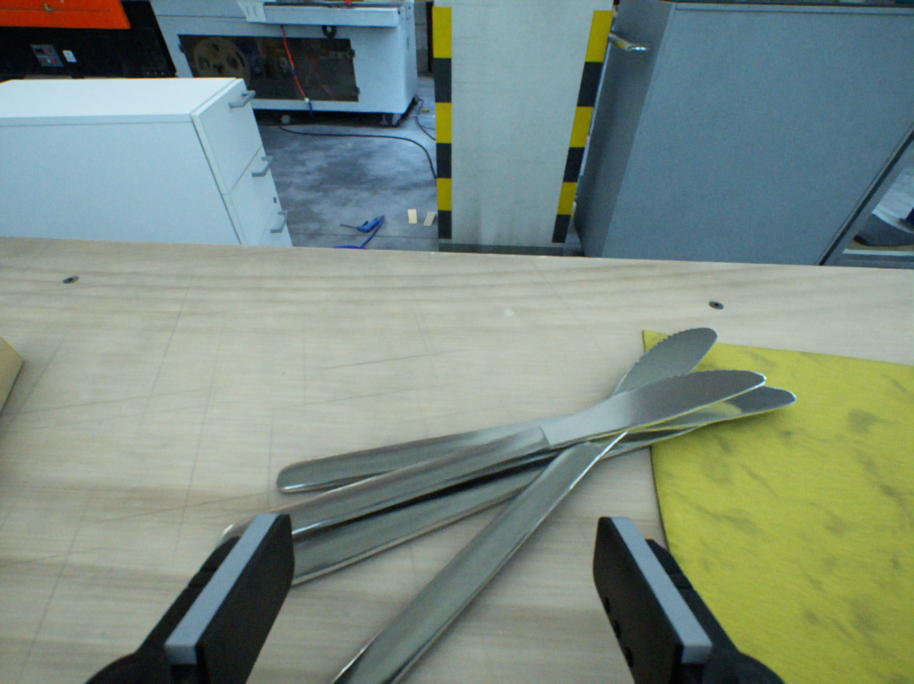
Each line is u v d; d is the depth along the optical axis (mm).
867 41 978
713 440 165
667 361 178
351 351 202
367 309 227
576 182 1454
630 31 1205
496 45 1199
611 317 225
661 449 161
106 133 859
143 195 951
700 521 140
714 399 155
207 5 2777
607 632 117
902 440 167
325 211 2137
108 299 230
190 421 169
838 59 1004
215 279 247
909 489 151
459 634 116
